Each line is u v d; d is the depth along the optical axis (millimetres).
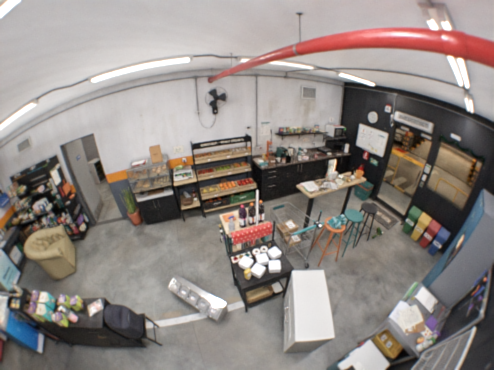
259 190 4025
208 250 2922
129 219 3526
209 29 865
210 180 3952
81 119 2186
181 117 3070
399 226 3168
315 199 4219
